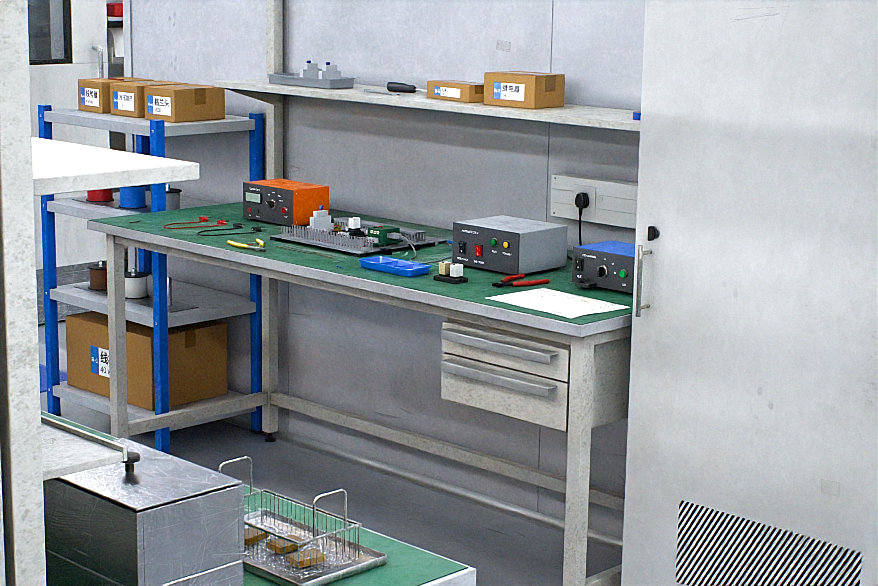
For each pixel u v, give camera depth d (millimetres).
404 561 2400
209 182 5896
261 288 5732
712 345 3690
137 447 2279
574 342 3844
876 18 3301
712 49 3586
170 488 2107
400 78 5143
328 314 5533
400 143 5181
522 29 4764
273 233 4927
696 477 3770
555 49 4687
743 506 3688
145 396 5667
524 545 4760
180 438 5755
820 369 3501
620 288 4110
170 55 5959
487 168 4933
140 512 2030
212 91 5538
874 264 3377
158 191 5352
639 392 3855
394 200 5235
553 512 4928
